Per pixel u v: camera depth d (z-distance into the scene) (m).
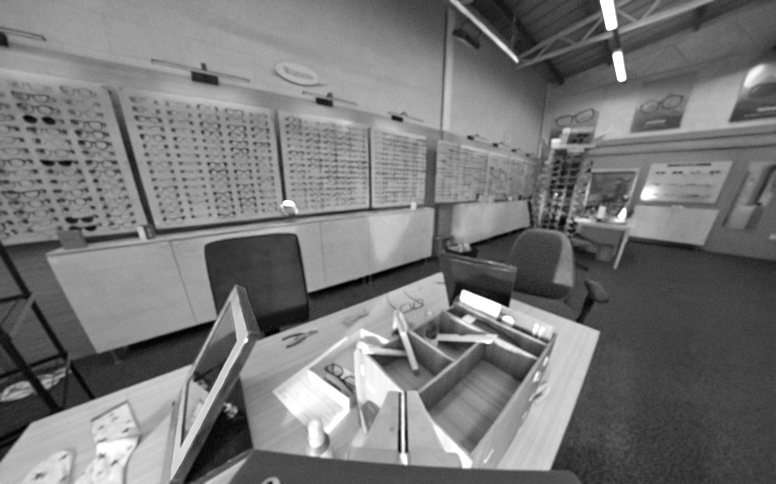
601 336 1.733
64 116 1.142
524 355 0.373
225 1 1.523
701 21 3.374
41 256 1.273
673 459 0.890
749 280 2.701
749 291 2.398
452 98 3.353
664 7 3.237
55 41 1.120
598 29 3.520
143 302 1.451
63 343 1.418
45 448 0.405
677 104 4.018
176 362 1.495
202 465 0.380
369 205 2.799
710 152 3.832
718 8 3.272
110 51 1.257
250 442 0.424
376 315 0.932
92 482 0.357
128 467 0.384
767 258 3.542
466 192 3.976
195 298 1.652
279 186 2.016
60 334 1.400
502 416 0.264
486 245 4.581
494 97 4.083
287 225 2.000
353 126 2.318
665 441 0.961
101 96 1.210
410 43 2.632
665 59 4.022
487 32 2.053
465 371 0.397
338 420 0.494
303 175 2.129
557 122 5.686
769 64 3.169
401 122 2.838
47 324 0.828
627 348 1.583
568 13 3.337
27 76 1.030
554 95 5.532
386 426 0.104
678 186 4.226
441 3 2.766
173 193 1.547
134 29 1.293
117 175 1.339
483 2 3.092
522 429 0.463
